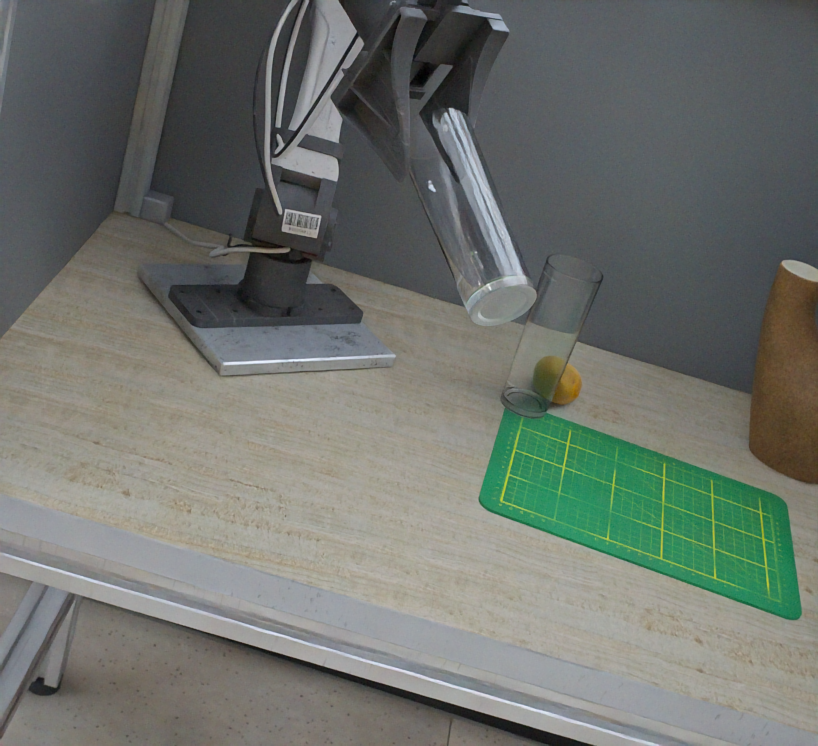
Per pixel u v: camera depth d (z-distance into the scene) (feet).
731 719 3.325
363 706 6.362
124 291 4.361
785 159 4.687
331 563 3.369
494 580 3.509
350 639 3.368
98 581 3.367
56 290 4.233
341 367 4.300
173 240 4.825
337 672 6.481
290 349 4.228
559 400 4.462
